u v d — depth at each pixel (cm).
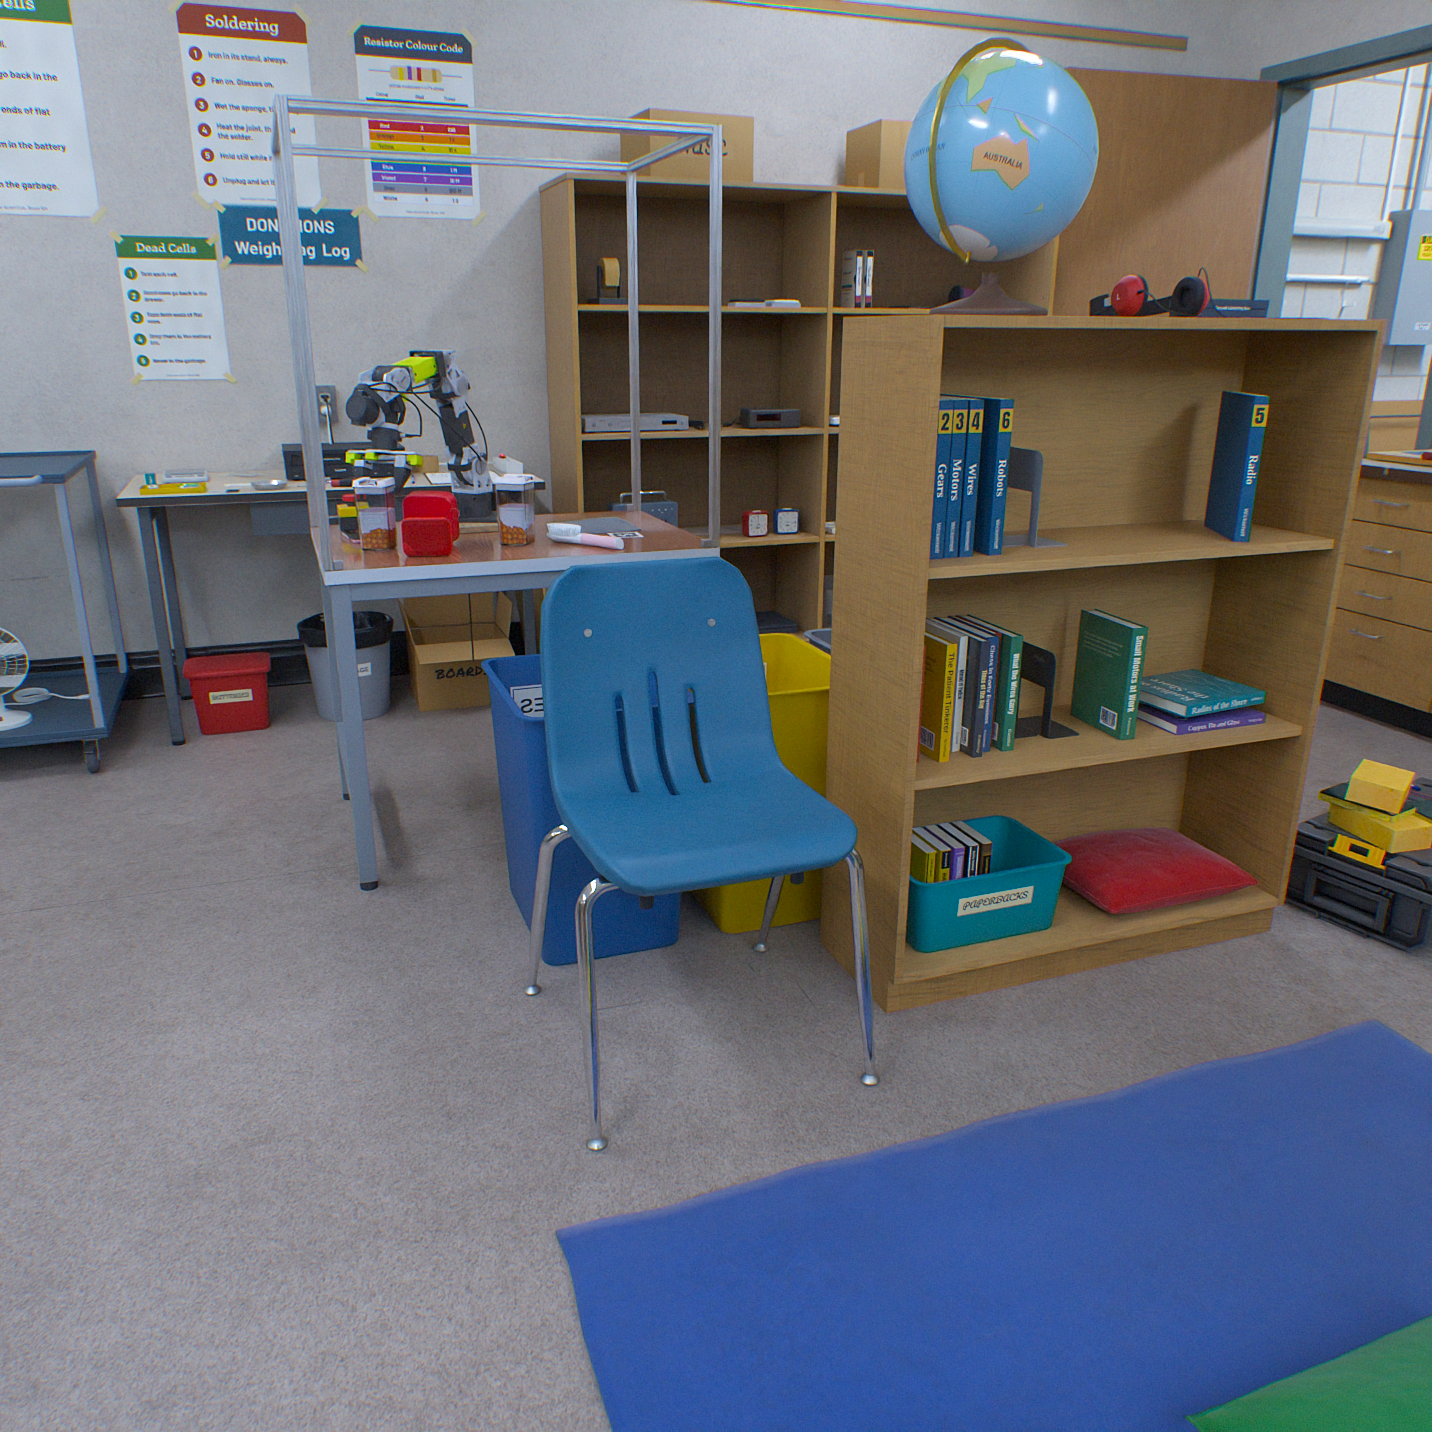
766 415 403.2
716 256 242.3
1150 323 185.3
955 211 177.9
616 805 190.9
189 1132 179.5
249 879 262.7
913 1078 193.2
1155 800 256.1
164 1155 174.4
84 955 230.4
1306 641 223.0
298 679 408.2
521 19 372.6
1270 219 460.5
